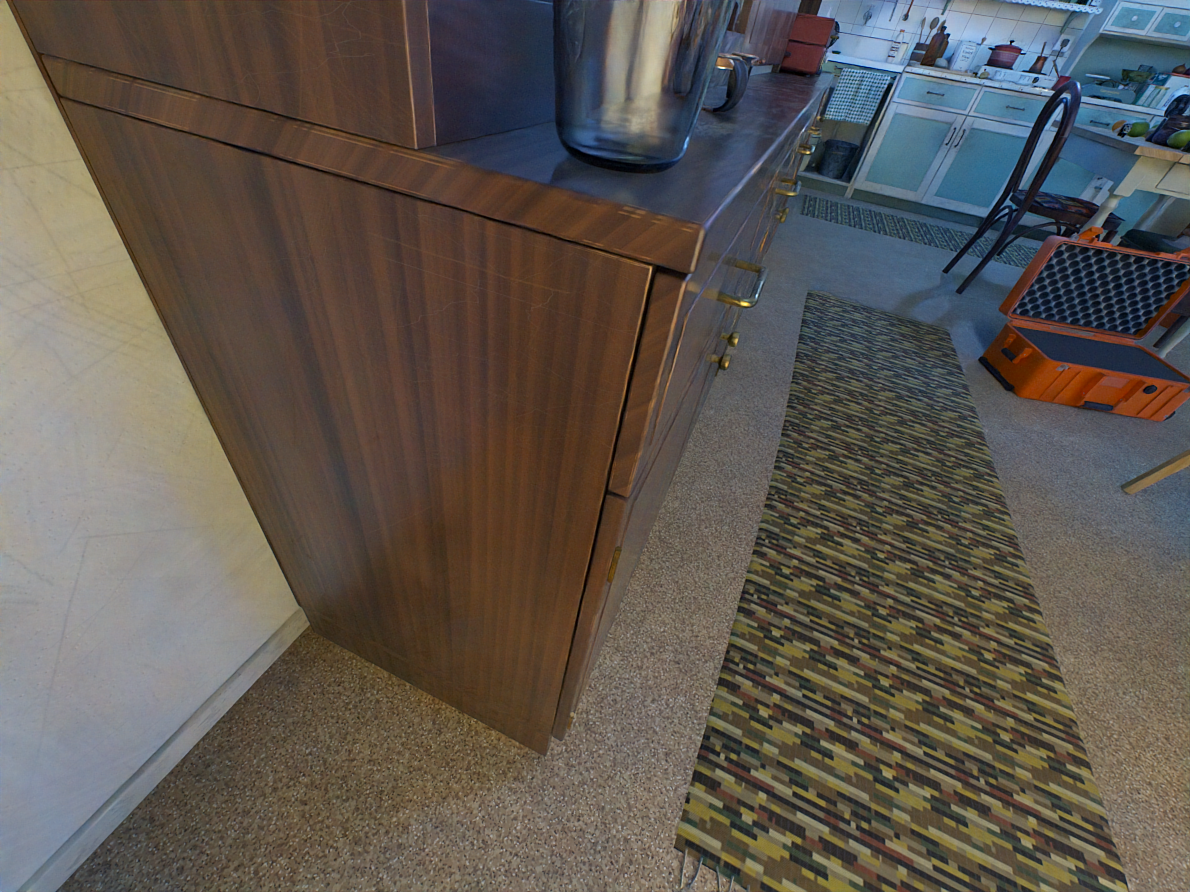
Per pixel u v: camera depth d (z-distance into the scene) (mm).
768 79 1243
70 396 434
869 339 2003
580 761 747
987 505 1314
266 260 358
